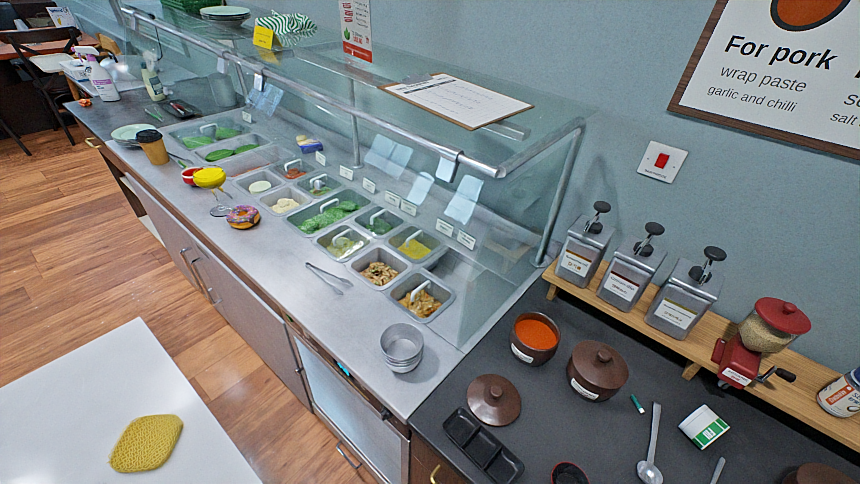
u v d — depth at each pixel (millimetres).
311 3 1500
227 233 1288
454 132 1330
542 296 1142
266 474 1520
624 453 809
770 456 823
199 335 1994
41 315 2042
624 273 927
